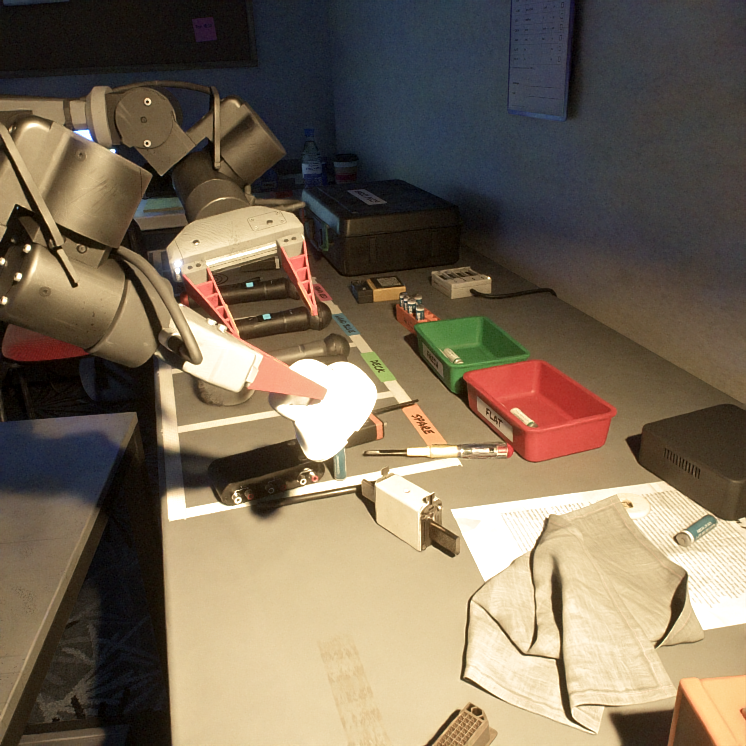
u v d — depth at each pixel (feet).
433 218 5.053
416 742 1.674
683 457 2.494
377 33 7.348
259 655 1.935
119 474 3.109
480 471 2.723
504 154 5.078
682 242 3.456
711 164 3.201
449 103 5.866
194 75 8.884
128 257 1.334
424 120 6.455
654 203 3.610
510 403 3.204
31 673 2.077
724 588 2.097
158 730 4.035
